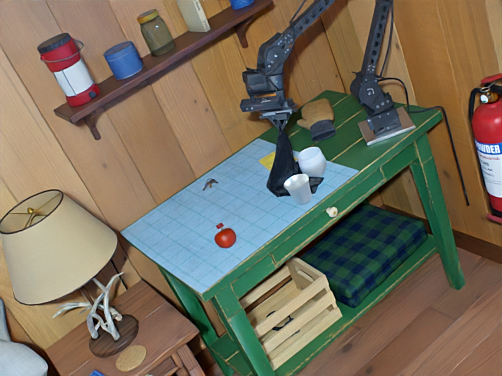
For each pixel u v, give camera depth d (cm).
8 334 206.3
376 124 209.6
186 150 235.4
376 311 256.1
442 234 234.8
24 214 193.8
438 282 256.3
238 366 230.8
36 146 206.1
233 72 238.1
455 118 224.1
